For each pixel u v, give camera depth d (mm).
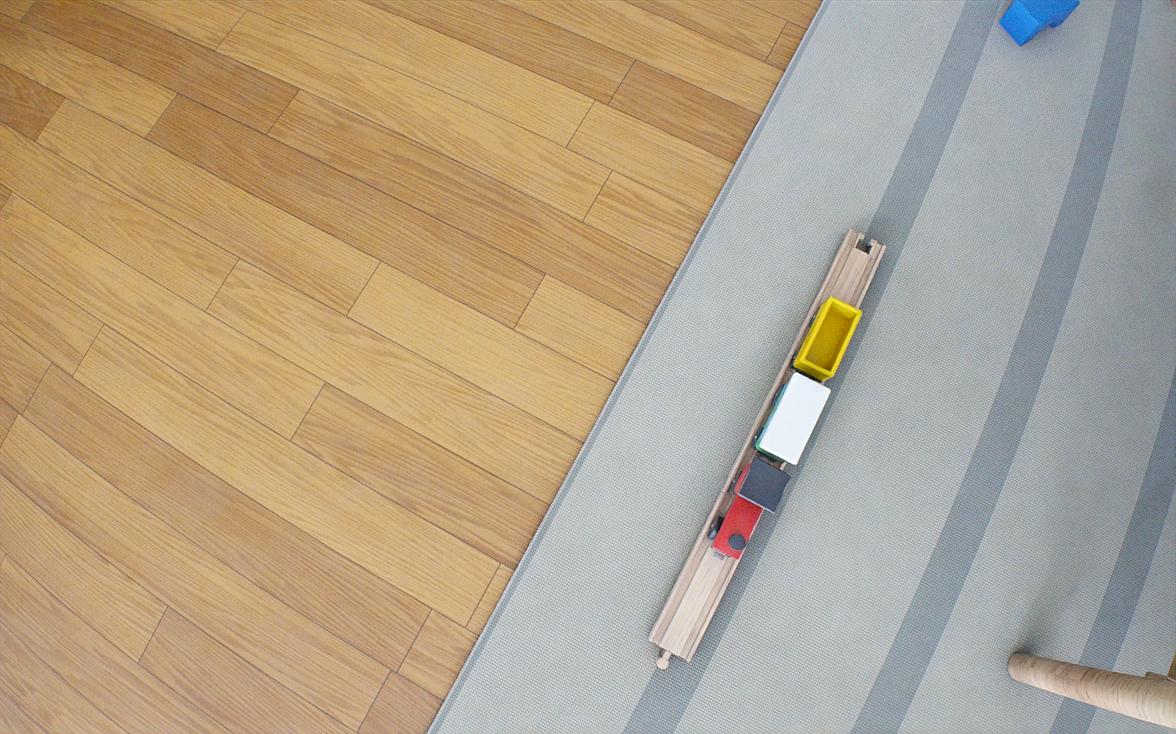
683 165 639
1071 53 661
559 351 601
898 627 541
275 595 556
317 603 555
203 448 584
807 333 586
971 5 673
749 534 513
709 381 586
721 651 538
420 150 645
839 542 556
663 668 525
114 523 569
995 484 565
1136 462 567
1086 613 539
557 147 644
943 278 605
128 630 549
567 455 581
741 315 599
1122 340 592
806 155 633
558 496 566
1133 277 605
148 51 679
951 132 638
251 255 623
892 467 569
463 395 593
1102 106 647
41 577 558
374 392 594
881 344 592
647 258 619
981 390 583
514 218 628
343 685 540
